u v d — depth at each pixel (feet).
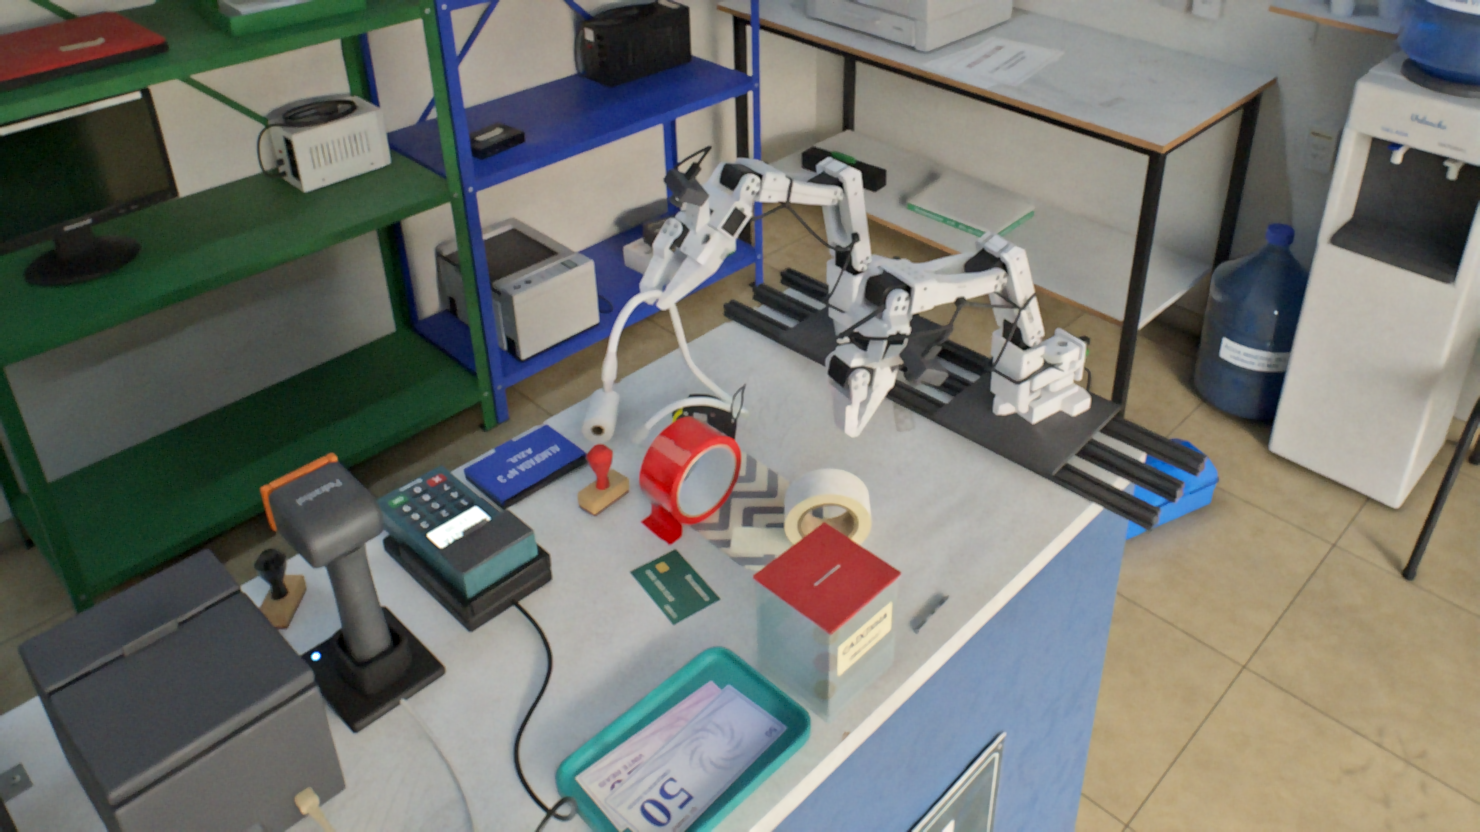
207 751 2.724
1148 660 7.400
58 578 7.445
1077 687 4.739
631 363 10.186
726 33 11.728
